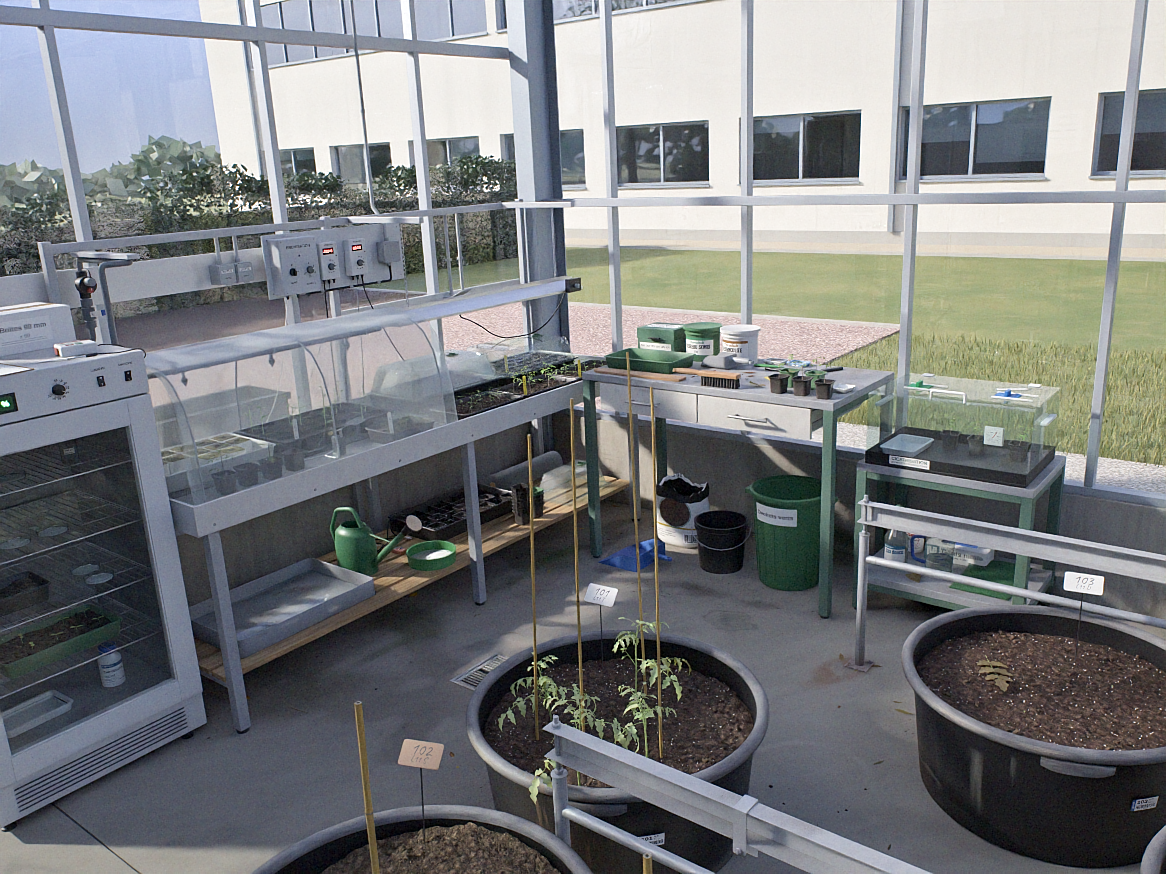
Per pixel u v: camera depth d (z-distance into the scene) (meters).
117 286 3.429
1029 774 2.412
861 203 3.998
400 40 4.267
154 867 2.619
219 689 3.510
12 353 2.885
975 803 2.555
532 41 4.813
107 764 2.968
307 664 3.659
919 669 2.844
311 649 3.772
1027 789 2.430
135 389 2.861
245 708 3.216
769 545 4.047
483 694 2.699
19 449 2.628
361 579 3.785
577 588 2.321
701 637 3.725
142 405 2.883
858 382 3.864
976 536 3.110
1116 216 3.447
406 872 2.114
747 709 2.690
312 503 4.229
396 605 4.116
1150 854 1.970
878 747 2.996
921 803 2.733
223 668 3.248
